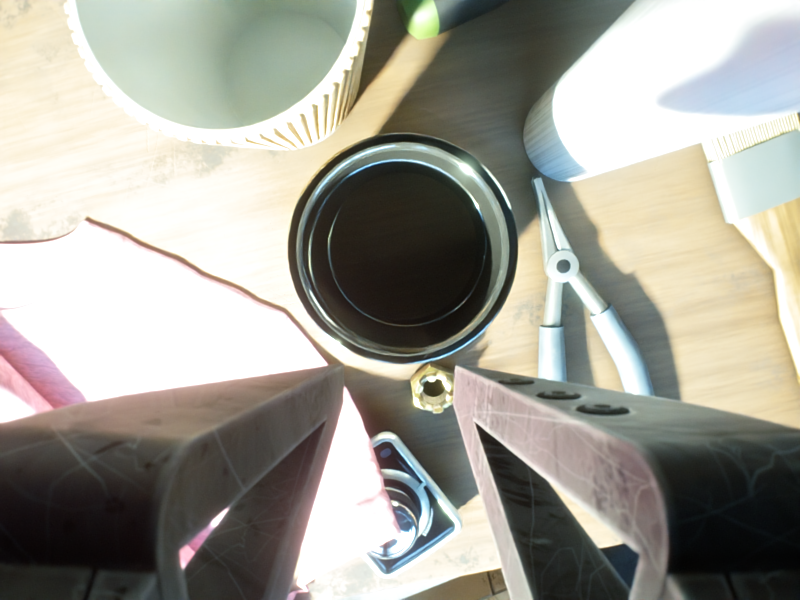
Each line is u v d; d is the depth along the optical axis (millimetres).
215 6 237
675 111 137
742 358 290
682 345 289
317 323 210
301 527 86
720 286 284
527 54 268
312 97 167
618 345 275
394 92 272
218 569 74
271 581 72
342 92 187
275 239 284
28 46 271
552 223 270
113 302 288
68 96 274
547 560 76
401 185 279
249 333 289
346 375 295
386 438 280
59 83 274
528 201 279
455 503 305
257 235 284
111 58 176
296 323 291
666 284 284
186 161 279
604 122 174
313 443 96
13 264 287
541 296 287
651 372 292
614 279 285
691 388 293
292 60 267
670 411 60
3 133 278
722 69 110
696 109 130
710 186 276
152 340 291
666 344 289
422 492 283
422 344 217
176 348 291
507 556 82
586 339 290
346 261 285
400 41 268
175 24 220
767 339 288
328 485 278
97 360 293
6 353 293
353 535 263
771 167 263
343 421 286
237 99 270
